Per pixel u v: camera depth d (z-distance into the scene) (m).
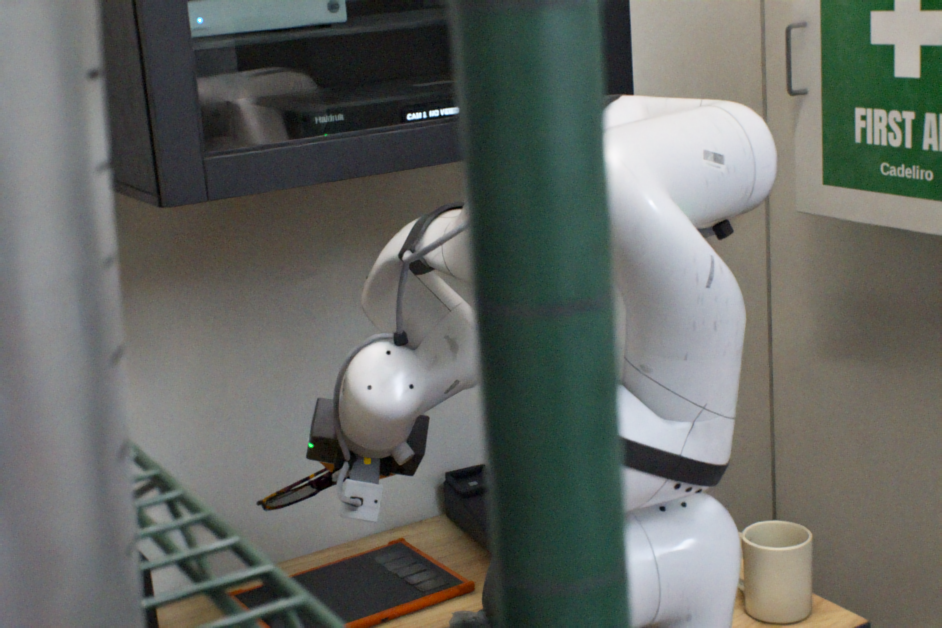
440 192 1.905
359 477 1.326
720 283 0.952
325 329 1.855
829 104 1.870
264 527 1.862
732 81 2.126
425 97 1.518
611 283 0.245
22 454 0.259
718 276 0.950
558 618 0.250
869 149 1.823
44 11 0.253
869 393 2.091
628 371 1.008
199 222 1.741
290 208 1.799
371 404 1.229
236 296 1.783
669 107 1.082
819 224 2.116
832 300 2.122
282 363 1.832
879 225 1.835
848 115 1.844
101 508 0.283
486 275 0.239
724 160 0.988
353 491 1.320
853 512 2.170
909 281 1.980
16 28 0.246
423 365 1.253
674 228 0.932
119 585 0.293
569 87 0.229
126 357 1.725
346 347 1.875
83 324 0.272
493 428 0.247
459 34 0.232
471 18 0.228
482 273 0.240
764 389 2.272
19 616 0.264
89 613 0.281
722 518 1.071
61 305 0.264
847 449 2.155
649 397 0.995
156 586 1.799
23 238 0.253
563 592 0.249
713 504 1.079
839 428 2.162
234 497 1.832
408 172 1.875
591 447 0.244
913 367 2.004
